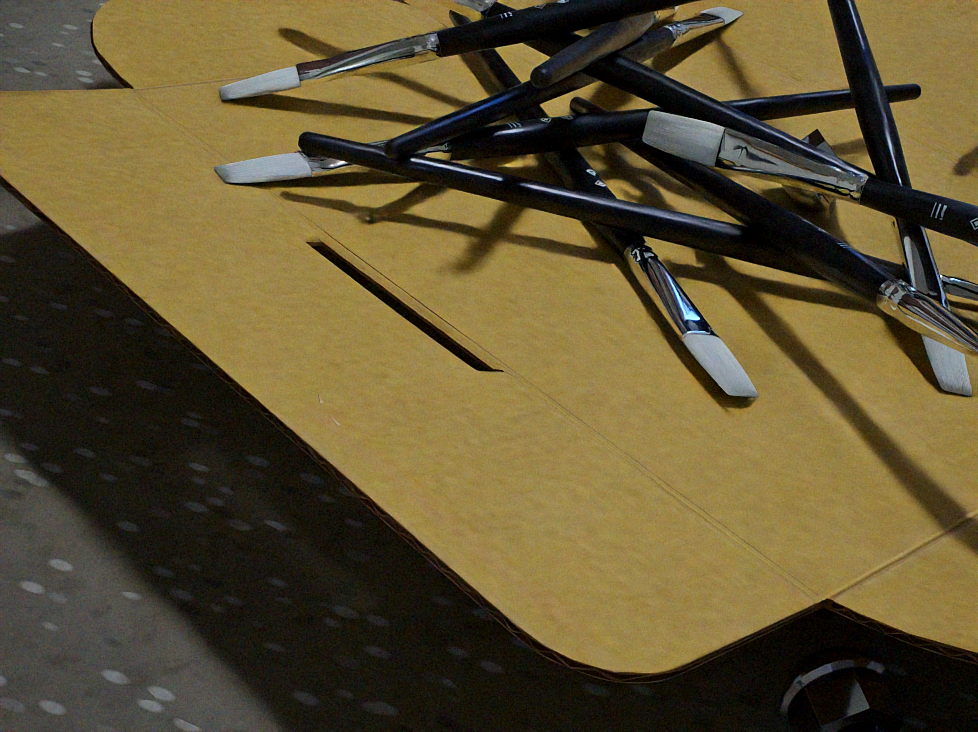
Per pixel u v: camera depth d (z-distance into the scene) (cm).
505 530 30.5
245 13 53.1
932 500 36.0
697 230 42.6
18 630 34.6
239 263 37.7
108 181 39.7
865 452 37.2
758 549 32.7
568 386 36.7
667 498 33.5
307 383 33.4
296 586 36.1
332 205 42.3
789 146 46.5
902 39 59.7
